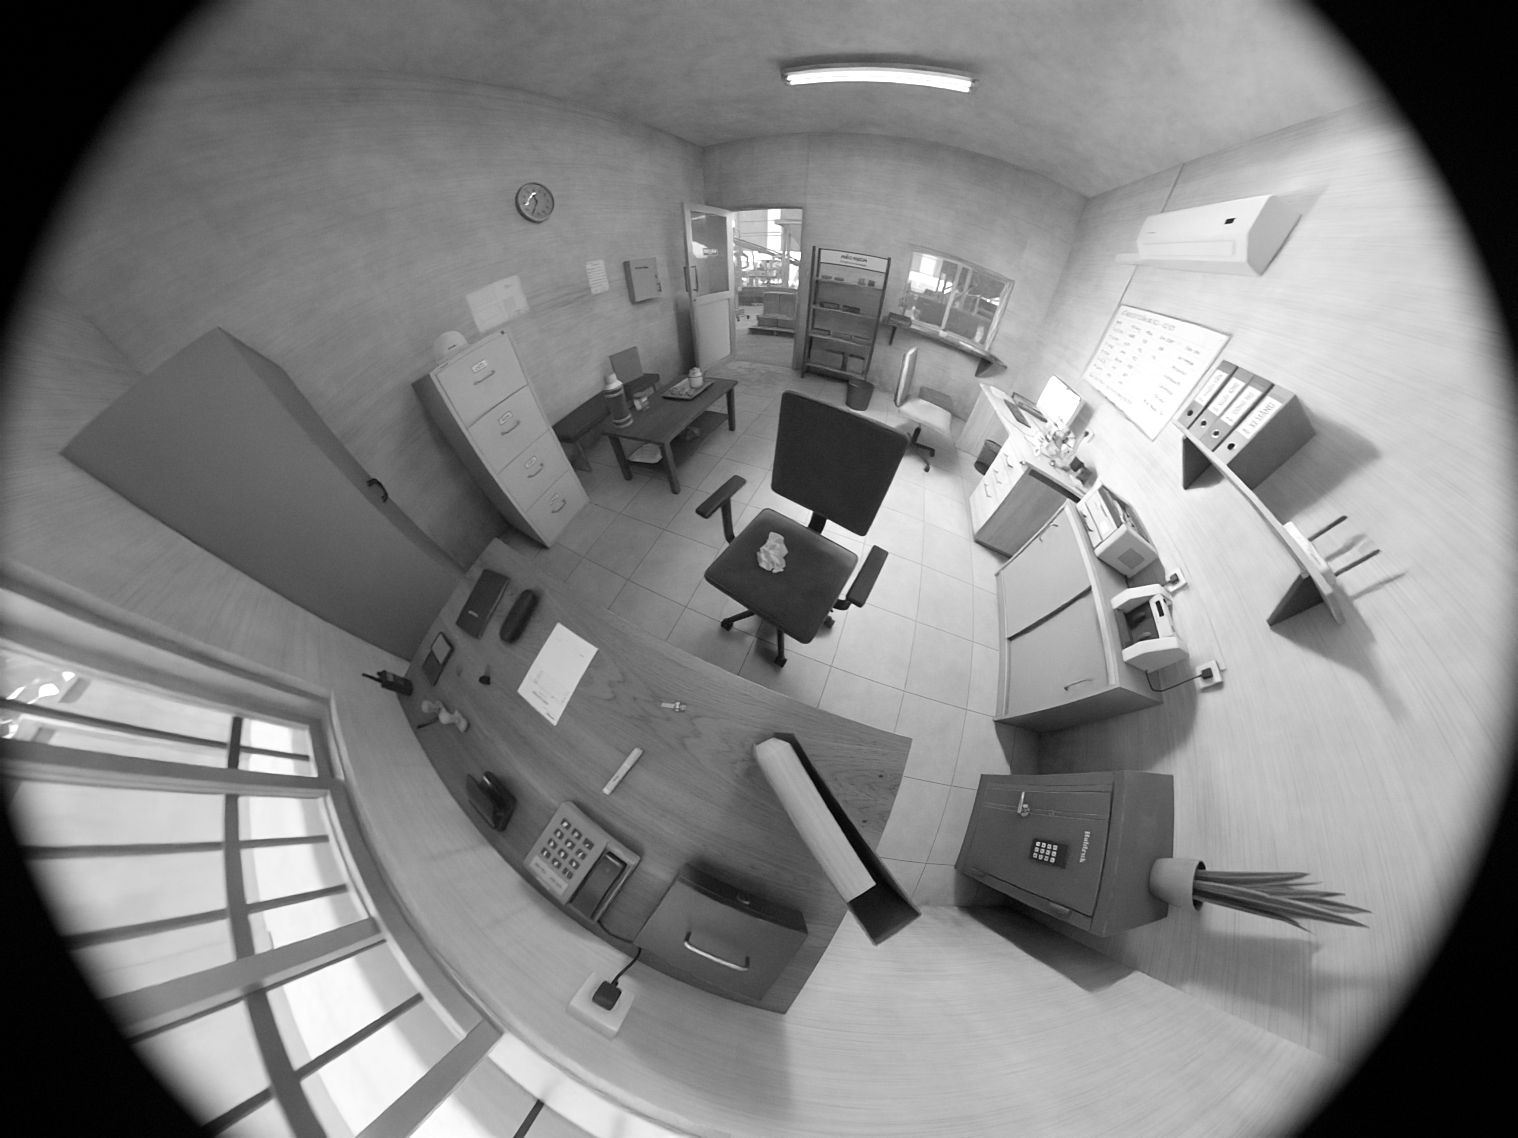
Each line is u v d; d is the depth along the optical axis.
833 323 2.639
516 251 0.801
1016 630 1.170
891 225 1.457
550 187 0.625
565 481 1.625
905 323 2.111
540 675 0.540
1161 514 0.504
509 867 0.266
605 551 1.659
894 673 1.256
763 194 1.541
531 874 0.273
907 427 2.549
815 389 2.945
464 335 0.867
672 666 0.575
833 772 0.454
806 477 0.990
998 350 1.956
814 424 0.834
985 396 1.851
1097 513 0.740
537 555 1.643
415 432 0.857
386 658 0.499
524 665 0.550
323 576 0.274
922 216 1.247
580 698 0.522
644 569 1.588
